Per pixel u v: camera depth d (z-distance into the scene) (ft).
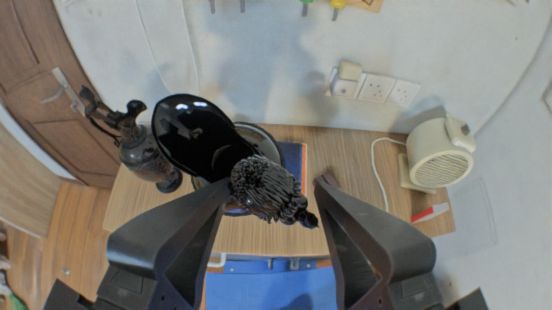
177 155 0.413
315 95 1.610
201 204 0.261
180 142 0.437
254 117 1.868
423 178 1.520
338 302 0.243
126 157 1.014
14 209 1.976
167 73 1.421
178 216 0.220
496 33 0.689
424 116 1.694
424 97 1.485
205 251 0.274
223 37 1.188
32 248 2.639
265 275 1.619
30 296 1.704
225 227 1.398
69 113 1.740
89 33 0.978
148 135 1.070
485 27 0.712
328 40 1.180
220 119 0.436
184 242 0.207
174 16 1.025
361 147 1.824
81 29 0.924
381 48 1.169
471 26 0.775
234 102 1.709
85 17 0.853
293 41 1.209
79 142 2.317
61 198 3.726
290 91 1.588
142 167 1.069
